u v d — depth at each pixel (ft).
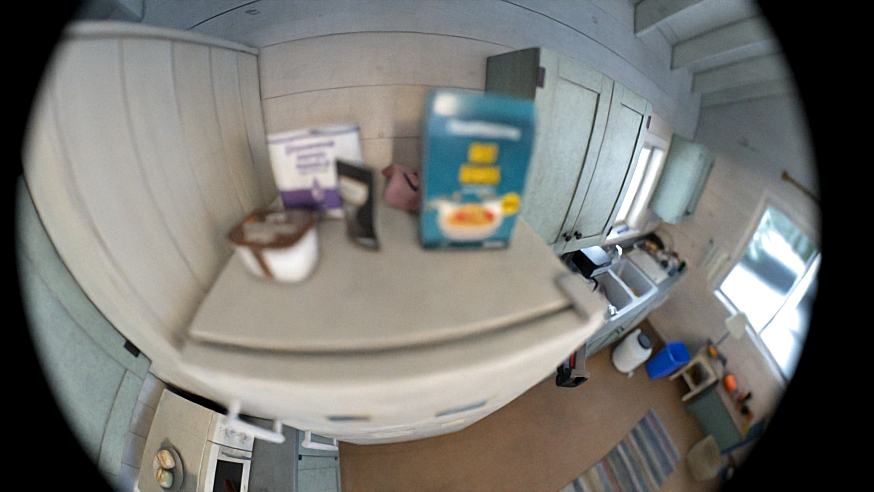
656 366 3.563
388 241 1.494
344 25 1.743
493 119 0.988
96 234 0.295
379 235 1.551
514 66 1.715
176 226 0.901
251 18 1.387
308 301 1.024
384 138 2.569
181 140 0.900
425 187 1.179
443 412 1.270
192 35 0.679
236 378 0.611
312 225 1.125
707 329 2.746
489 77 2.222
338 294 1.084
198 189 1.130
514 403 4.293
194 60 0.817
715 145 2.602
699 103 2.710
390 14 1.759
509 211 1.287
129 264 0.495
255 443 1.476
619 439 2.518
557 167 2.004
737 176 1.949
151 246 0.674
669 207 3.666
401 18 1.805
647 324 5.426
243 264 1.199
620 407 3.304
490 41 2.060
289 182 1.445
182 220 0.961
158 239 0.735
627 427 2.699
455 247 1.417
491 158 1.099
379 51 1.988
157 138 0.680
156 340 0.645
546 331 0.899
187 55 0.730
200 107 1.032
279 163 1.359
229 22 1.309
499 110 0.968
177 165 0.893
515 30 1.985
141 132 0.543
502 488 2.414
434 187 1.180
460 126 1.006
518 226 1.692
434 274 1.240
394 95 2.302
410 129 2.560
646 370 3.926
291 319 0.917
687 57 1.615
